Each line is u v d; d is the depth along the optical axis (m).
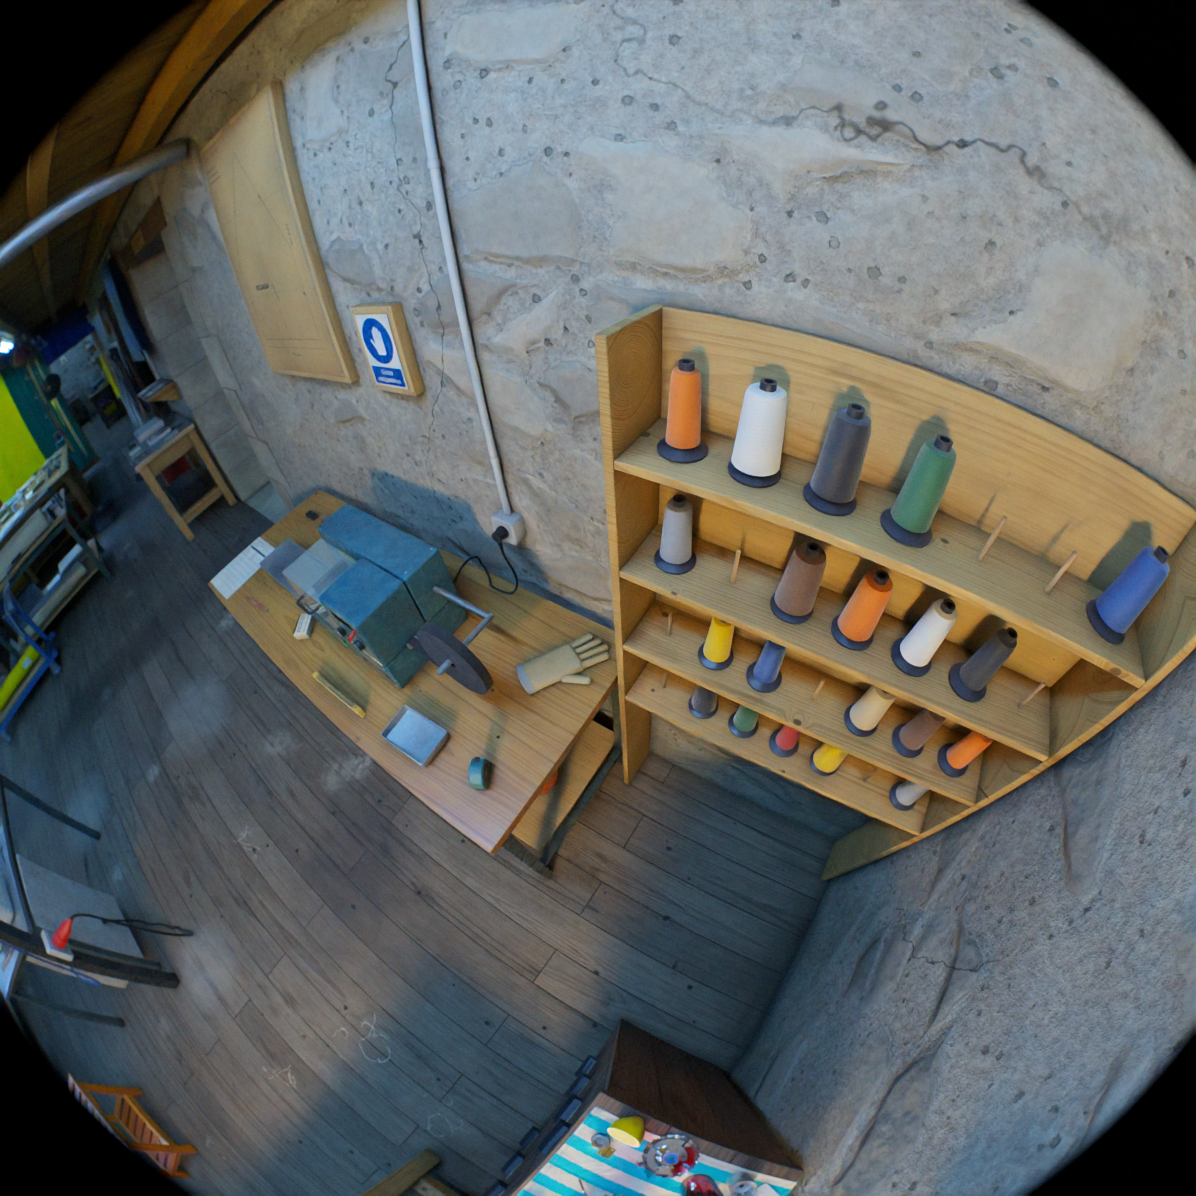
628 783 1.890
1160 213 0.158
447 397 1.098
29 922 0.584
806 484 0.656
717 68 0.352
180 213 1.067
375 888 1.618
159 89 0.418
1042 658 0.648
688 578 0.888
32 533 2.117
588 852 1.728
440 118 0.546
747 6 0.262
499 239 0.705
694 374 0.616
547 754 1.131
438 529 1.629
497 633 1.377
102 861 1.481
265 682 2.287
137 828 1.654
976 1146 0.198
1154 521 0.388
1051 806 0.556
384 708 1.225
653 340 0.672
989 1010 0.403
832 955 1.111
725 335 0.631
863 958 0.922
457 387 1.053
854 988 0.857
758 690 0.999
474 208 0.674
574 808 1.683
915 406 0.543
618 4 0.310
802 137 0.382
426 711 1.217
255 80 0.523
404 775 1.098
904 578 0.739
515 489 1.218
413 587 1.158
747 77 0.348
